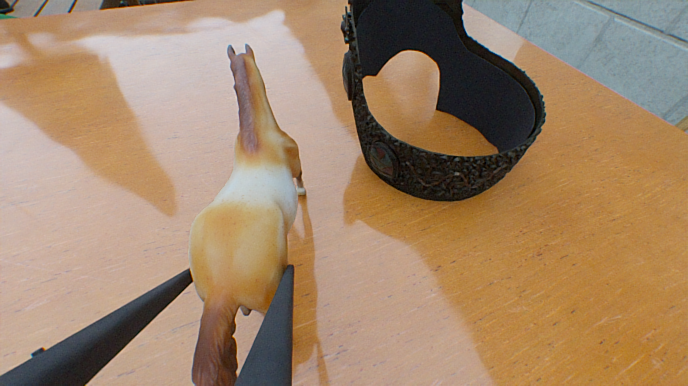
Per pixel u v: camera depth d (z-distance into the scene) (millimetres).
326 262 264
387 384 206
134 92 424
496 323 234
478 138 381
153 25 570
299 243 275
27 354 211
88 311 231
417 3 313
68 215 288
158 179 320
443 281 256
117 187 312
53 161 333
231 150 353
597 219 303
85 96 414
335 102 423
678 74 761
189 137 366
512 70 323
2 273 249
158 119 386
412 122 398
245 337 223
